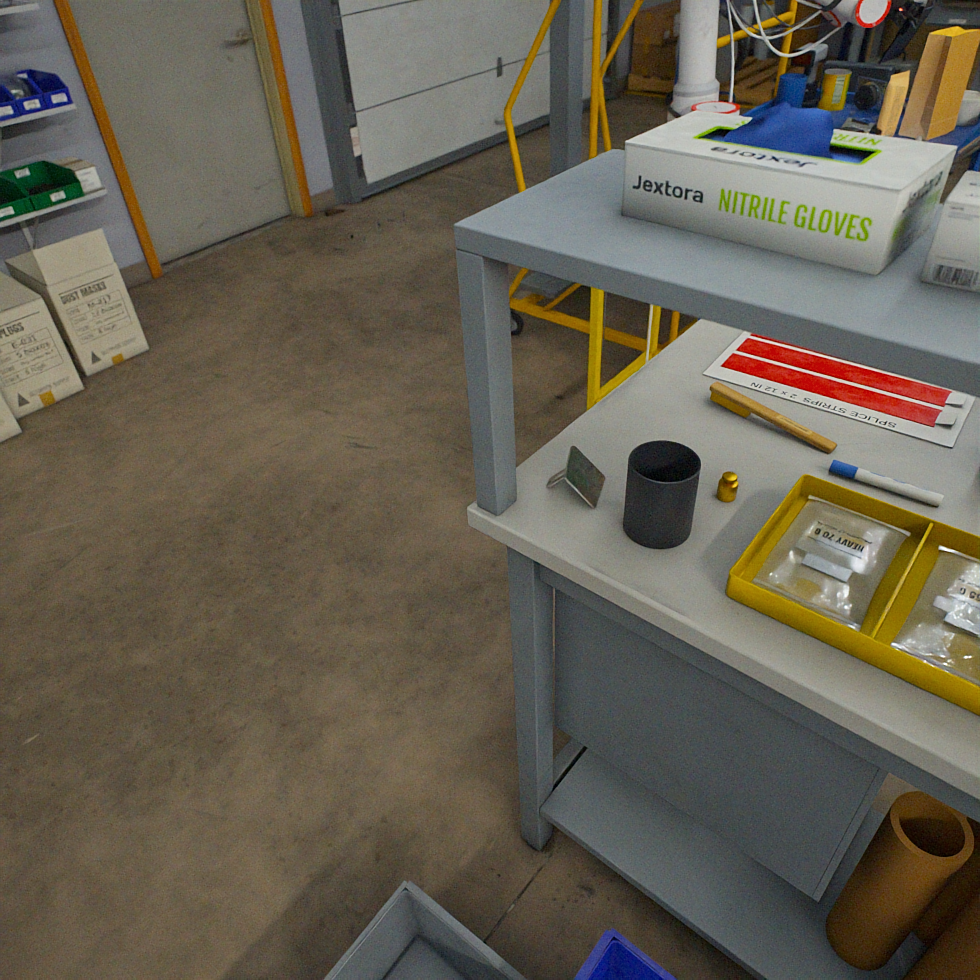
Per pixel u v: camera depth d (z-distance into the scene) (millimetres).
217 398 2893
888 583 811
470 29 4711
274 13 3774
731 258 627
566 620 1075
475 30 4745
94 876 1516
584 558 871
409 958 1366
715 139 692
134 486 2496
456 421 2685
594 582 858
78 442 2714
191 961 1386
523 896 1442
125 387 2995
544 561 901
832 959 1166
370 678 1851
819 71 6174
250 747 1722
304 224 4286
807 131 631
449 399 2798
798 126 627
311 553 2203
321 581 2114
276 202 4301
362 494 2399
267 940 1407
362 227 4201
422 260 3802
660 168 664
